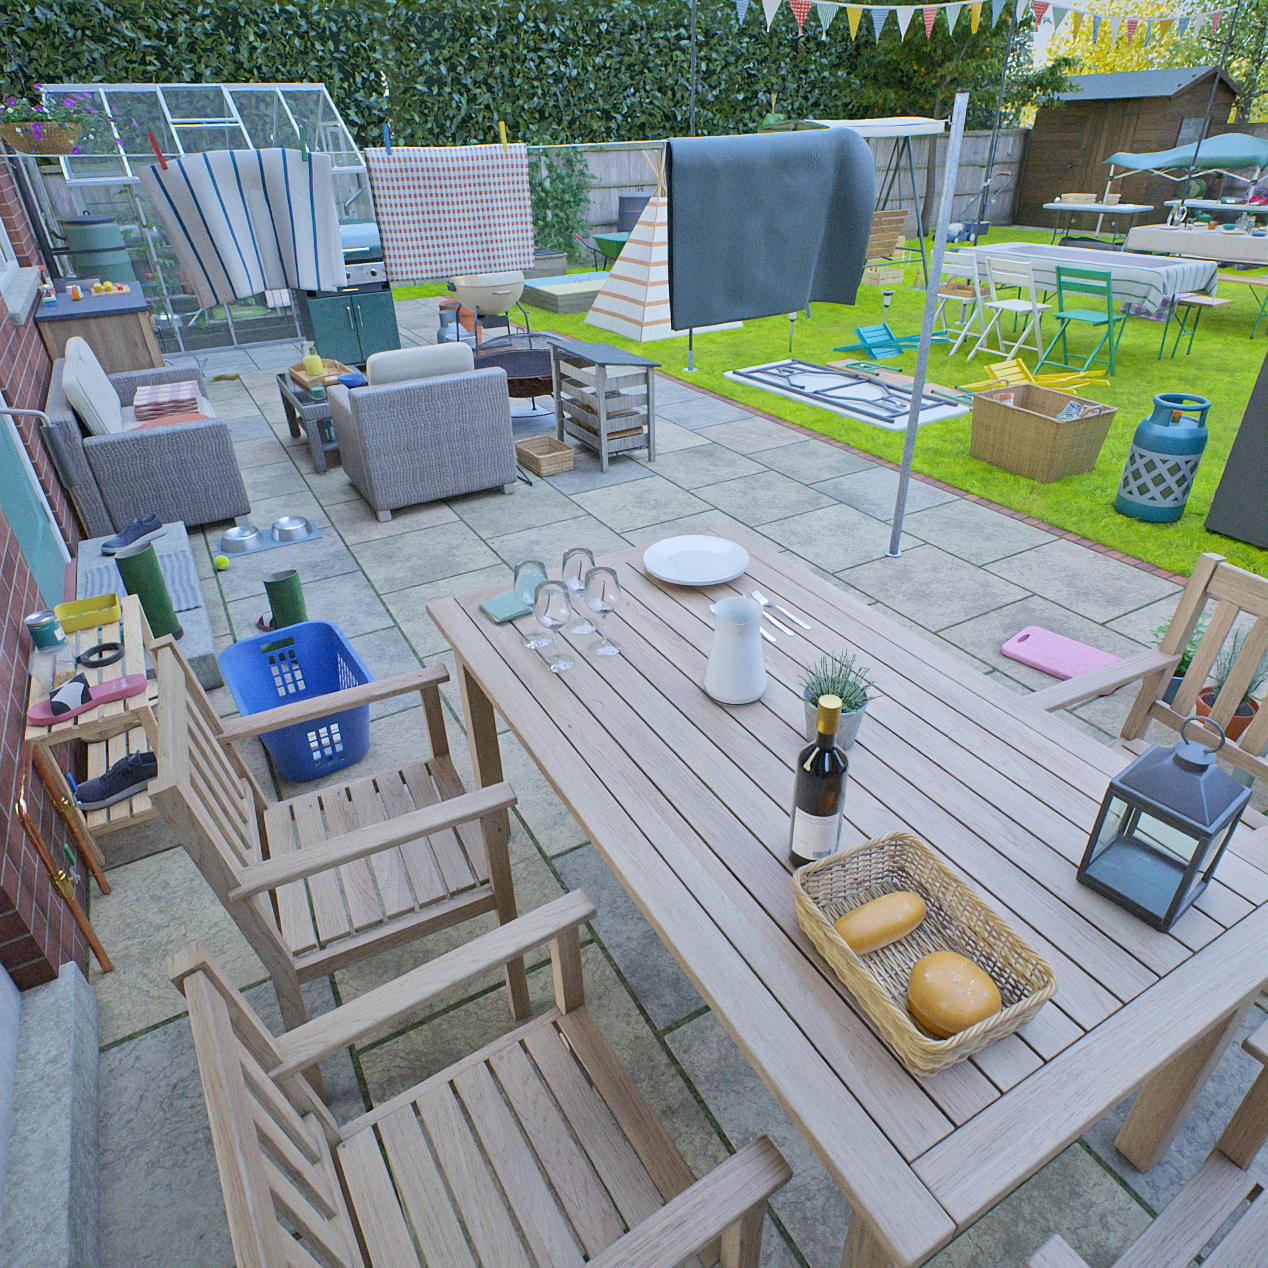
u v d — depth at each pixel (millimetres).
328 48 10292
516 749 2696
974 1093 967
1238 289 9308
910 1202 871
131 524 3759
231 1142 800
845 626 1875
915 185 8937
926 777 1435
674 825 1353
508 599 1991
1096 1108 948
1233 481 3756
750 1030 1042
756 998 1080
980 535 3995
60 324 4803
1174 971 1098
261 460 5221
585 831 1374
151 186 1926
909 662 1743
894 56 13426
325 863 1416
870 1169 899
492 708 2139
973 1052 996
